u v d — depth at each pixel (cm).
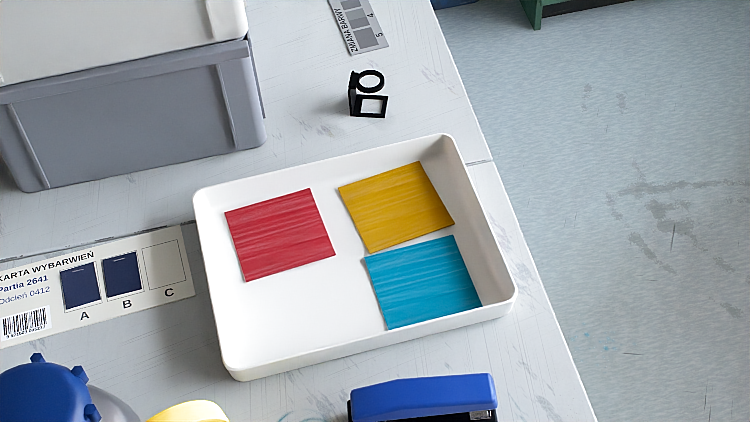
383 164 117.6
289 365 100.9
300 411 99.7
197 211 112.2
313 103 125.8
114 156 117.3
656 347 204.3
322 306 106.7
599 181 231.8
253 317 106.3
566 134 241.2
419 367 102.0
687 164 233.4
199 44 107.5
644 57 255.8
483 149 119.5
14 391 88.5
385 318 105.1
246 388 101.6
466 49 261.3
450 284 107.1
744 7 265.2
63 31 102.2
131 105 112.0
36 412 87.1
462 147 119.9
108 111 111.9
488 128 243.9
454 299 105.9
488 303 105.7
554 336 103.3
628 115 243.9
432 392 94.1
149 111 113.2
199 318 107.1
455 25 267.2
